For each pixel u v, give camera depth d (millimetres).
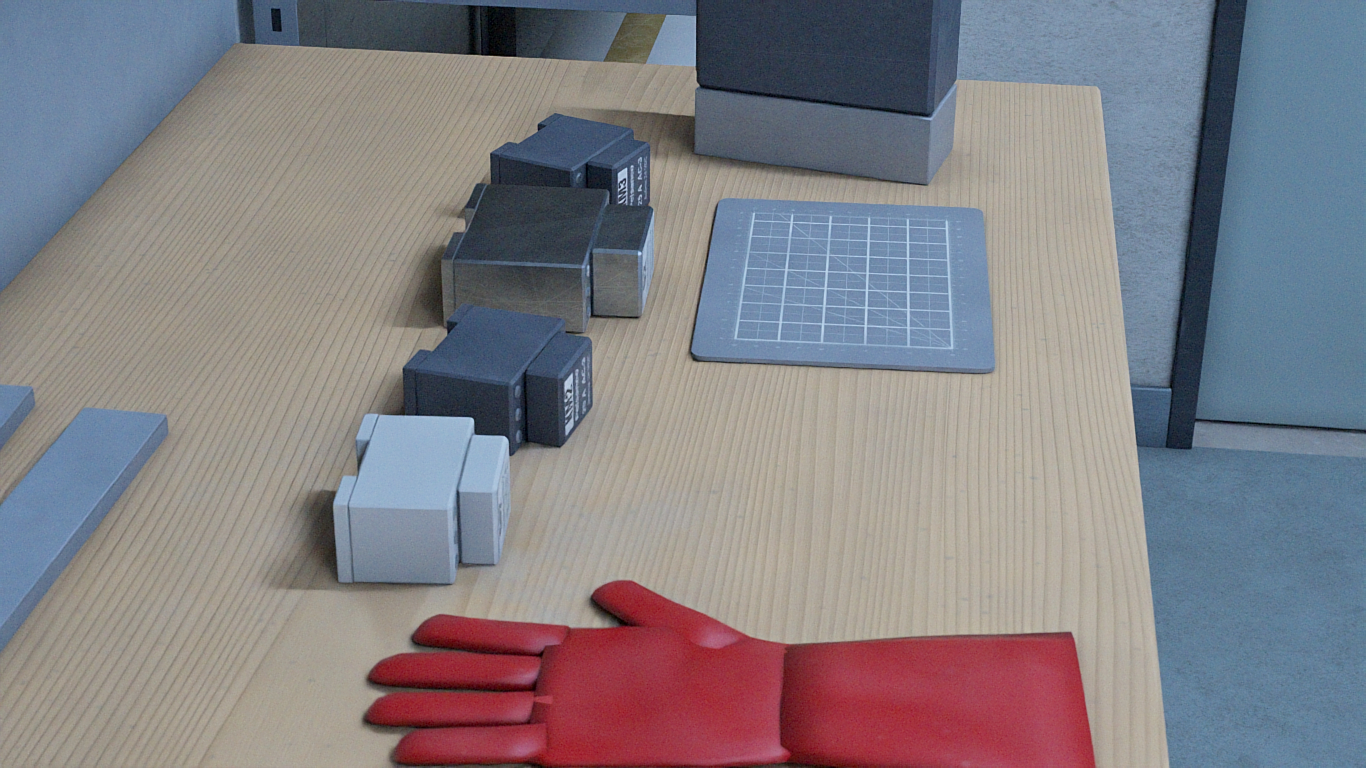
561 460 1219
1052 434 1250
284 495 1183
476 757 972
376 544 1097
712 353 1327
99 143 1544
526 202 1420
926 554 1136
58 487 1164
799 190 1559
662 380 1303
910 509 1176
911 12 1518
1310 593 2786
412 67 1775
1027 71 2908
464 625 1056
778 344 1338
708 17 1568
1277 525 2930
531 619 1081
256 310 1381
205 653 1053
